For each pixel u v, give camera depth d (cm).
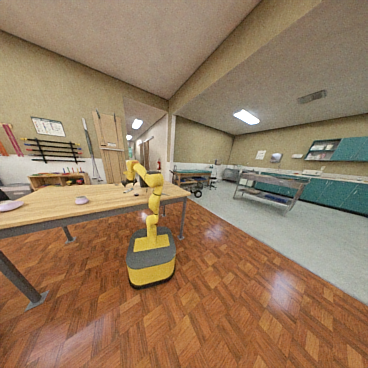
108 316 68.6
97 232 141.4
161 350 57.7
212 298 81.1
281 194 371.6
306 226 189.8
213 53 163.8
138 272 75.2
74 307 71.6
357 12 93.6
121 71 213.4
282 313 75.4
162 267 80.4
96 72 215.2
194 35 143.6
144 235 105.0
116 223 162.8
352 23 100.8
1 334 59.4
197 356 56.7
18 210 61.3
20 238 123.8
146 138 576.6
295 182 198.7
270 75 165.1
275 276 100.4
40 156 215.5
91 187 111.8
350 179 272.2
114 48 168.3
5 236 53.6
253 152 472.4
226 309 75.6
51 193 88.9
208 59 172.9
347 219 227.9
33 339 58.5
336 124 288.2
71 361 53.0
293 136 360.4
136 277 77.6
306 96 205.3
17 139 193.8
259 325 69.1
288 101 227.7
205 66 179.9
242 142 507.6
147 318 68.9
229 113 301.3
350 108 238.1
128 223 164.7
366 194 238.6
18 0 121.2
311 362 57.2
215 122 377.1
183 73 208.1
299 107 247.7
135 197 92.5
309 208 275.7
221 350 59.0
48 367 51.2
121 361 53.9
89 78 213.2
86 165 260.3
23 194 203.4
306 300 83.8
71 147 234.0
